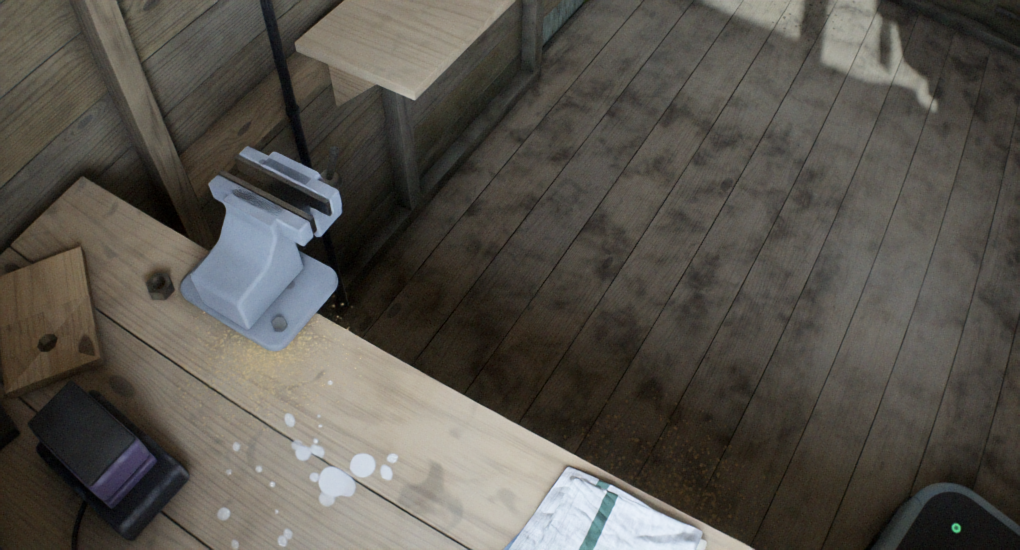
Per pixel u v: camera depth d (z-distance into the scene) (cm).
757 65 258.0
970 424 187.0
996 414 188.3
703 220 222.1
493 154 235.3
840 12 275.6
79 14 103.4
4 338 96.0
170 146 128.0
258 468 88.7
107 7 103.7
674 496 179.0
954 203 226.4
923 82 255.8
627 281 211.0
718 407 191.1
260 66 145.5
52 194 115.5
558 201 225.7
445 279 211.4
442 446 90.4
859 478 180.3
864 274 212.2
